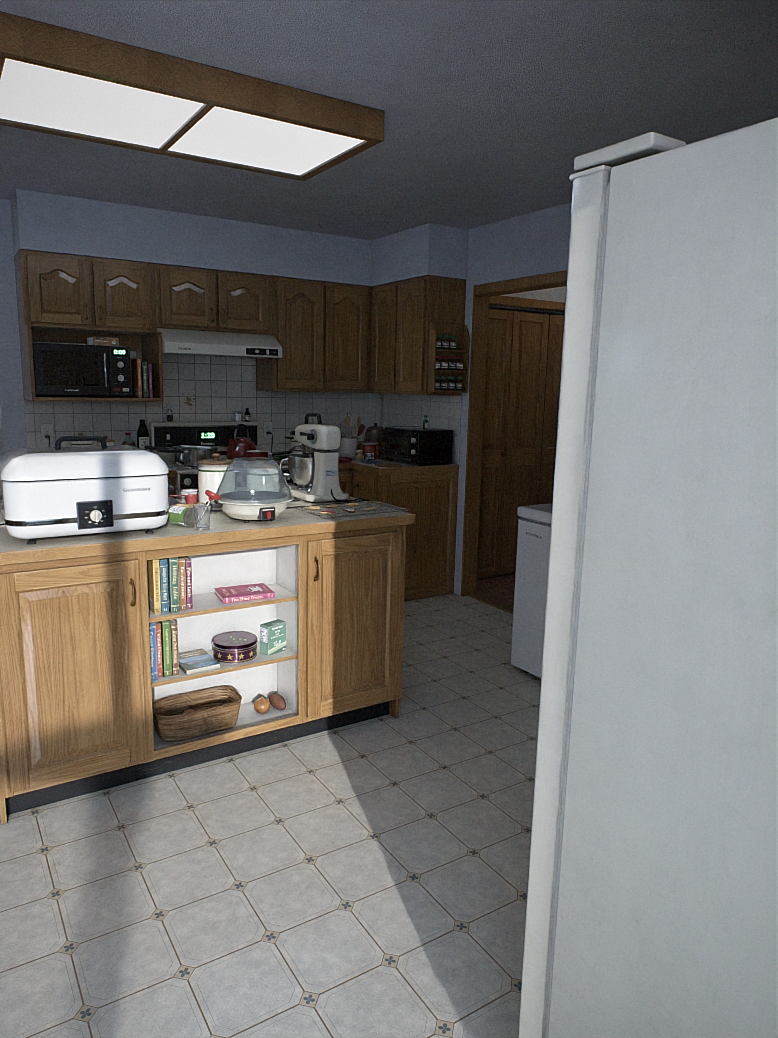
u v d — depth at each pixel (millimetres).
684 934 1003
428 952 1852
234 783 2612
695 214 905
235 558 2870
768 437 848
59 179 3687
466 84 2422
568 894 1192
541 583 3471
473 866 2188
